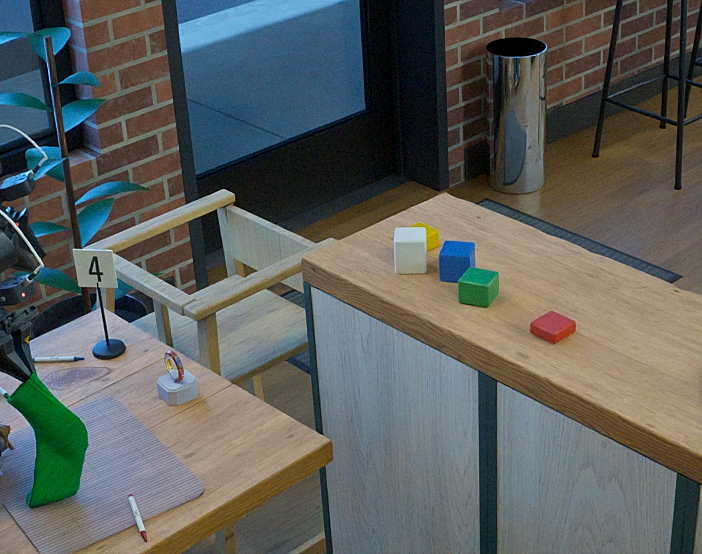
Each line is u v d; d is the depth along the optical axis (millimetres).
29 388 1839
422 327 2029
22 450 2038
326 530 2479
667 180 4507
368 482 2310
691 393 1805
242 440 2043
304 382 3536
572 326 1947
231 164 4142
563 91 4798
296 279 2699
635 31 4979
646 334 1944
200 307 2391
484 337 1962
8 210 2189
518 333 1967
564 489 1914
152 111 3608
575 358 1899
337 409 2300
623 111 5063
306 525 3016
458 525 2150
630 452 1781
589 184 4509
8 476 1981
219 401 2140
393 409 2171
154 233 2690
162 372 2225
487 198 4447
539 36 4608
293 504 3085
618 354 1901
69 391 2188
